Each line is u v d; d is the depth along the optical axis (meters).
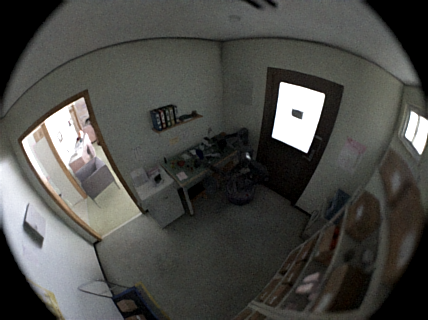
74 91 0.730
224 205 2.278
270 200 2.297
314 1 0.171
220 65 1.857
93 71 0.787
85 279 0.660
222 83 2.077
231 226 1.962
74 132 2.862
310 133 1.495
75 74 0.646
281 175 2.169
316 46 0.819
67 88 0.648
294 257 1.179
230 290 1.196
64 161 1.716
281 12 0.436
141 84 1.256
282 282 0.873
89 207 2.085
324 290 0.295
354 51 0.474
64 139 1.953
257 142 2.172
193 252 1.643
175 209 1.917
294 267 0.938
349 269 0.262
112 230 1.783
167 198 1.680
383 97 0.477
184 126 1.983
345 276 0.246
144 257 1.515
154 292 1.114
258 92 1.718
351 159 1.097
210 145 2.200
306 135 1.552
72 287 0.359
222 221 2.038
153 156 1.828
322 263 0.669
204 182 2.456
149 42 1.023
